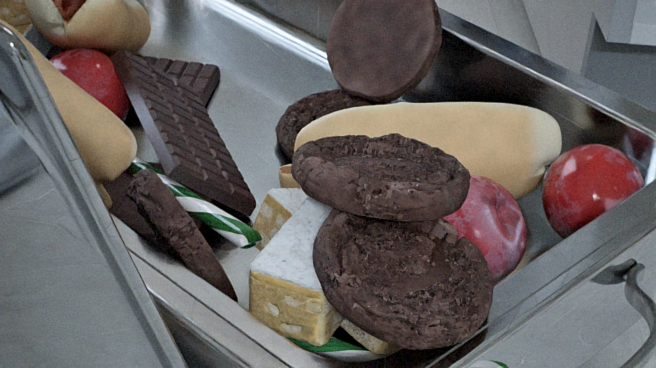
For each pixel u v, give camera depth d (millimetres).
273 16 947
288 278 585
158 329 440
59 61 767
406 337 564
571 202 721
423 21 815
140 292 422
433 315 566
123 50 781
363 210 583
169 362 458
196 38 929
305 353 571
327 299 573
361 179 583
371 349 649
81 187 377
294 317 595
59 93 673
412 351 578
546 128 749
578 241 656
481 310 583
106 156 661
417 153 641
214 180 727
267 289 592
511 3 1286
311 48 925
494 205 687
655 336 674
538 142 745
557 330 684
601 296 709
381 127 723
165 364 477
